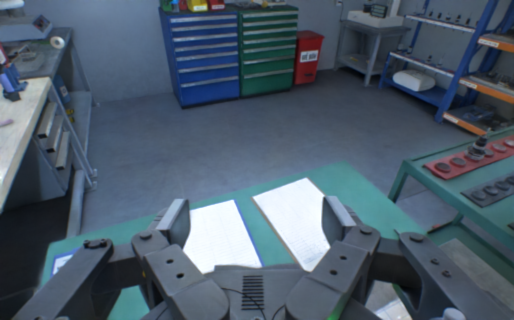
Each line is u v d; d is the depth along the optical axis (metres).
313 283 0.078
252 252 0.720
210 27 2.780
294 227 0.786
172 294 0.077
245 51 3.067
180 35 2.744
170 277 0.085
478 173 1.007
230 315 0.077
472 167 1.022
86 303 0.092
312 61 3.770
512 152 1.103
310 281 0.078
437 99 3.212
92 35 2.961
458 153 1.093
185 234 0.152
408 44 3.703
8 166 0.999
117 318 0.590
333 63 4.431
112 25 2.981
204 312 0.068
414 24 3.560
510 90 2.442
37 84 1.606
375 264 0.114
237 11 2.886
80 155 2.145
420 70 3.633
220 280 0.092
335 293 0.074
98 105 3.304
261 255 0.717
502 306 0.498
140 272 0.114
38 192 1.532
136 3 2.955
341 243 0.101
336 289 0.076
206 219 0.807
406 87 3.491
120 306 0.610
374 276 0.116
